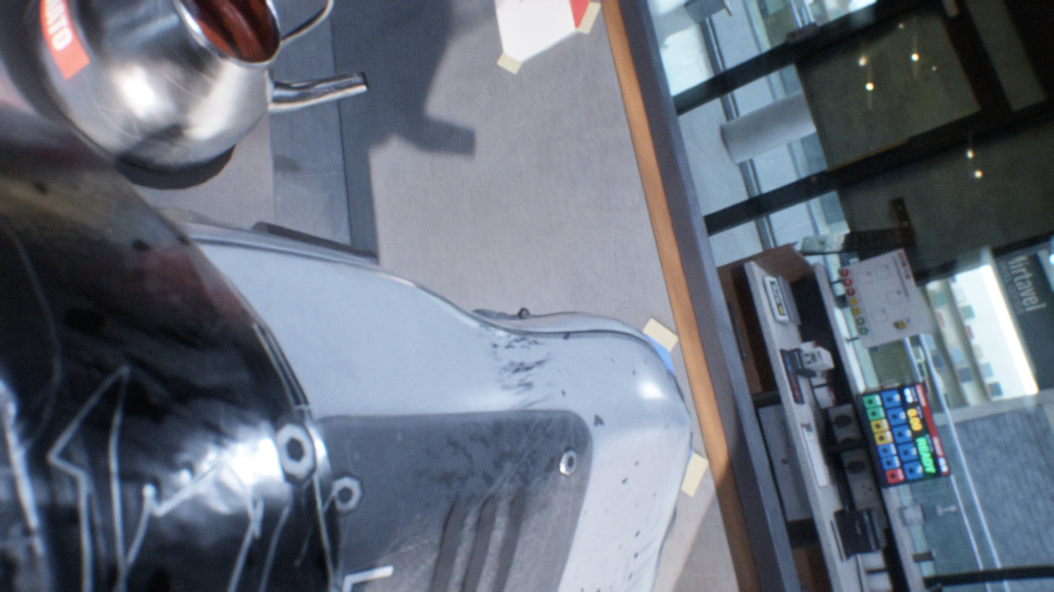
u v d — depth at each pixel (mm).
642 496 96
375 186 860
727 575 560
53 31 506
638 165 673
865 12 4738
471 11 826
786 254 2750
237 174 664
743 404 582
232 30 641
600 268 672
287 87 644
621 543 95
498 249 742
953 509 2687
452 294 764
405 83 864
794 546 2626
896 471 2550
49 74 516
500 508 70
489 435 69
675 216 635
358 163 883
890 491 2751
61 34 502
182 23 504
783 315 2776
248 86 557
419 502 60
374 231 846
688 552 579
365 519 55
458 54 825
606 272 667
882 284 2962
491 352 77
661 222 649
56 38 505
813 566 2458
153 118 525
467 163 787
